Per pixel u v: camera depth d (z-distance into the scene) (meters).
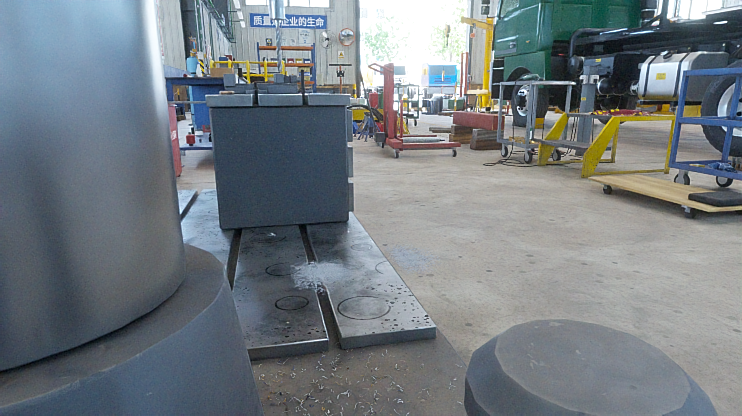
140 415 0.385
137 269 0.429
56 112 0.351
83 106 0.366
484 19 18.026
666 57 5.964
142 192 0.430
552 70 8.417
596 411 0.193
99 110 0.379
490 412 0.213
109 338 0.411
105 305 0.402
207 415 0.448
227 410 0.483
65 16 0.347
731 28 5.797
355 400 0.845
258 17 17.465
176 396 0.417
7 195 0.335
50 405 0.337
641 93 6.409
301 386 0.886
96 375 0.360
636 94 7.064
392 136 5.377
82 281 0.383
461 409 0.820
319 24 17.997
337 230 1.777
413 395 0.858
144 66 0.428
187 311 0.461
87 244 0.383
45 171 0.350
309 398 0.851
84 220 0.378
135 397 0.382
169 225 0.480
